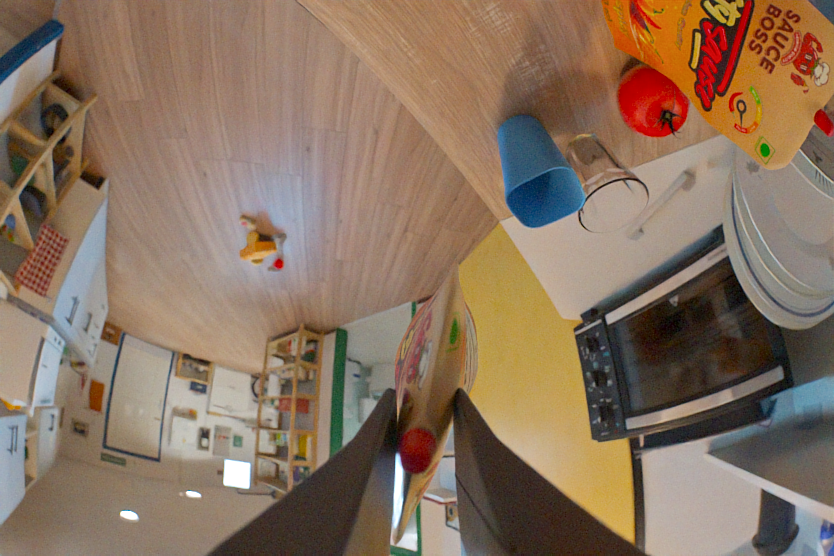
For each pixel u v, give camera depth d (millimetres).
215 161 1143
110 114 736
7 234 394
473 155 306
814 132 79
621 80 191
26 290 547
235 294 2323
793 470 131
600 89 222
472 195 1464
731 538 286
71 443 1988
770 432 320
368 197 1457
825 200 117
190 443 3820
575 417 934
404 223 1644
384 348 3653
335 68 864
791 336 308
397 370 140
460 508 66
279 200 1424
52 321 667
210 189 1288
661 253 472
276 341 3121
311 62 830
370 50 201
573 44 187
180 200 1314
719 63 77
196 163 1127
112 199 1174
